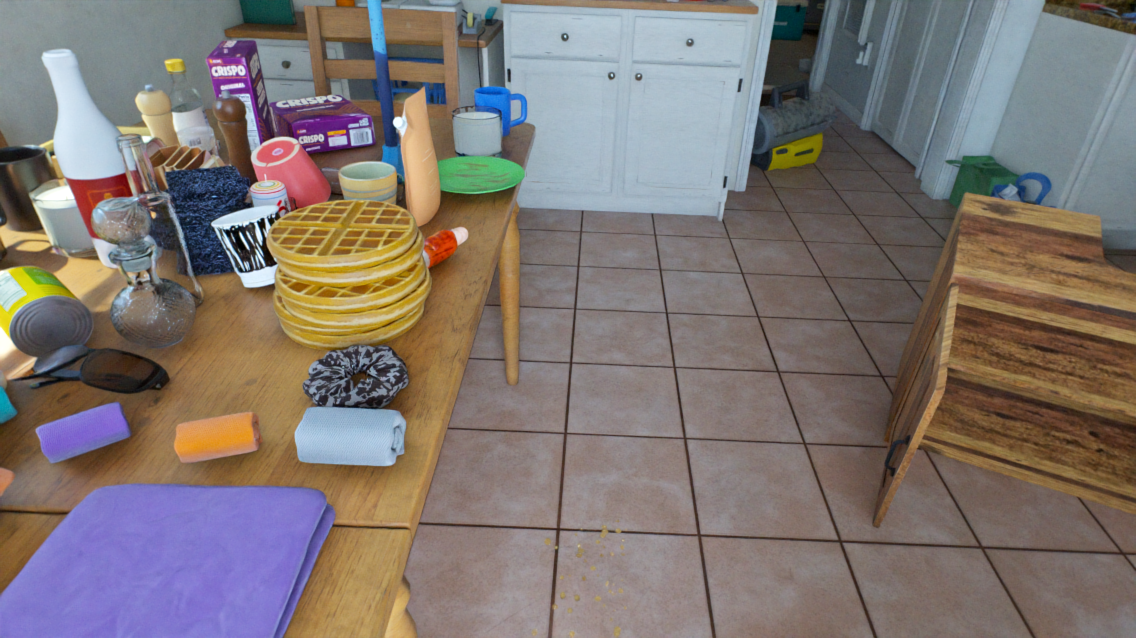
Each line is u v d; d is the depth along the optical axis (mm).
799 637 1307
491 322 2236
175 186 896
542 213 3028
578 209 3075
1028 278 1359
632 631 1305
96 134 851
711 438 1788
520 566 1423
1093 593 1417
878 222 3079
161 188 1038
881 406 1929
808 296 2464
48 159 1022
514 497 1586
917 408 1370
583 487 1621
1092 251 1403
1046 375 1493
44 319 734
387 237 802
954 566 1463
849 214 3153
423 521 1516
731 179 3338
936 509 1602
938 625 1340
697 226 2967
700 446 1759
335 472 624
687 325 2264
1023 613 1370
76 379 722
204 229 906
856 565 1456
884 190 3439
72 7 1806
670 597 1372
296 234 802
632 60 2654
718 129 2776
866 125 4361
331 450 598
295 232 806
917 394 1421
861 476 1686
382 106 1211
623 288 2465
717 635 1304
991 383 1802
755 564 1449
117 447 641
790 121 3488
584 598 1363
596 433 1789
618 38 2596
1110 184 2686
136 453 635
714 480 1656
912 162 3748
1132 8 2799
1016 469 1677
